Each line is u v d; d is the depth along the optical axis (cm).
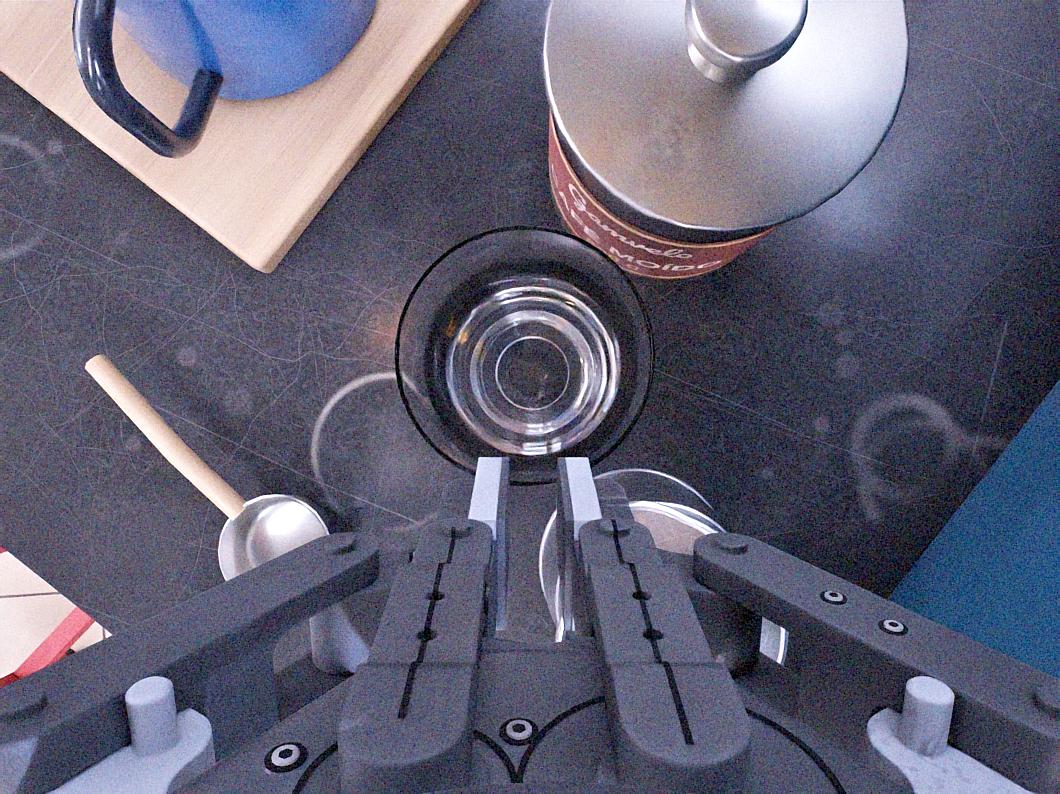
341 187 36.3
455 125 36.2
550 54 23.1
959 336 35.7
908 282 35.8
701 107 22.8
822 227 35.8
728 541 12.3
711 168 22.9
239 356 36.4
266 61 31.5
